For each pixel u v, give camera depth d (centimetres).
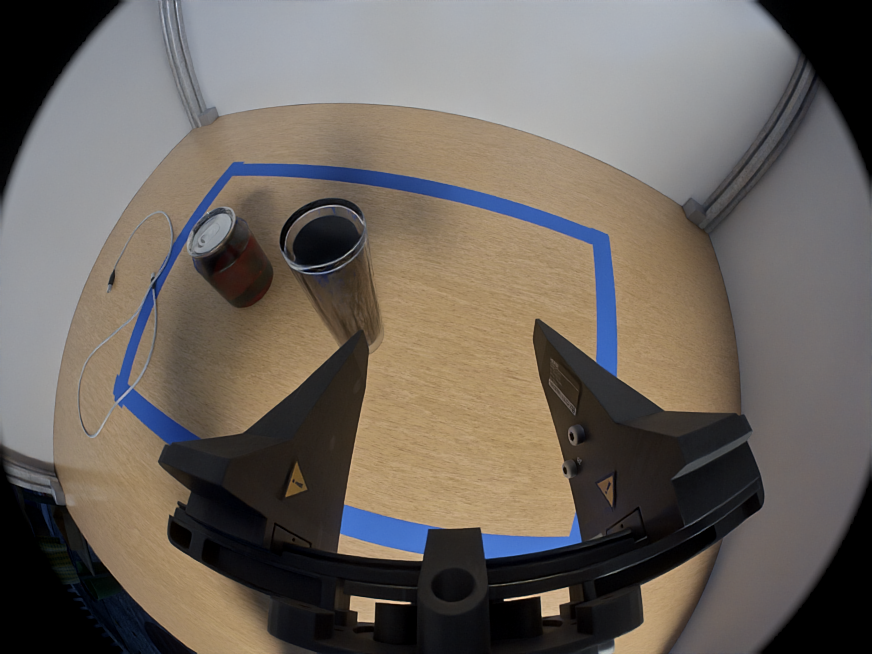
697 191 38.8
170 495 18.4
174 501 18.2
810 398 12.6
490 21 25.1
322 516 7.3
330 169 35.7
